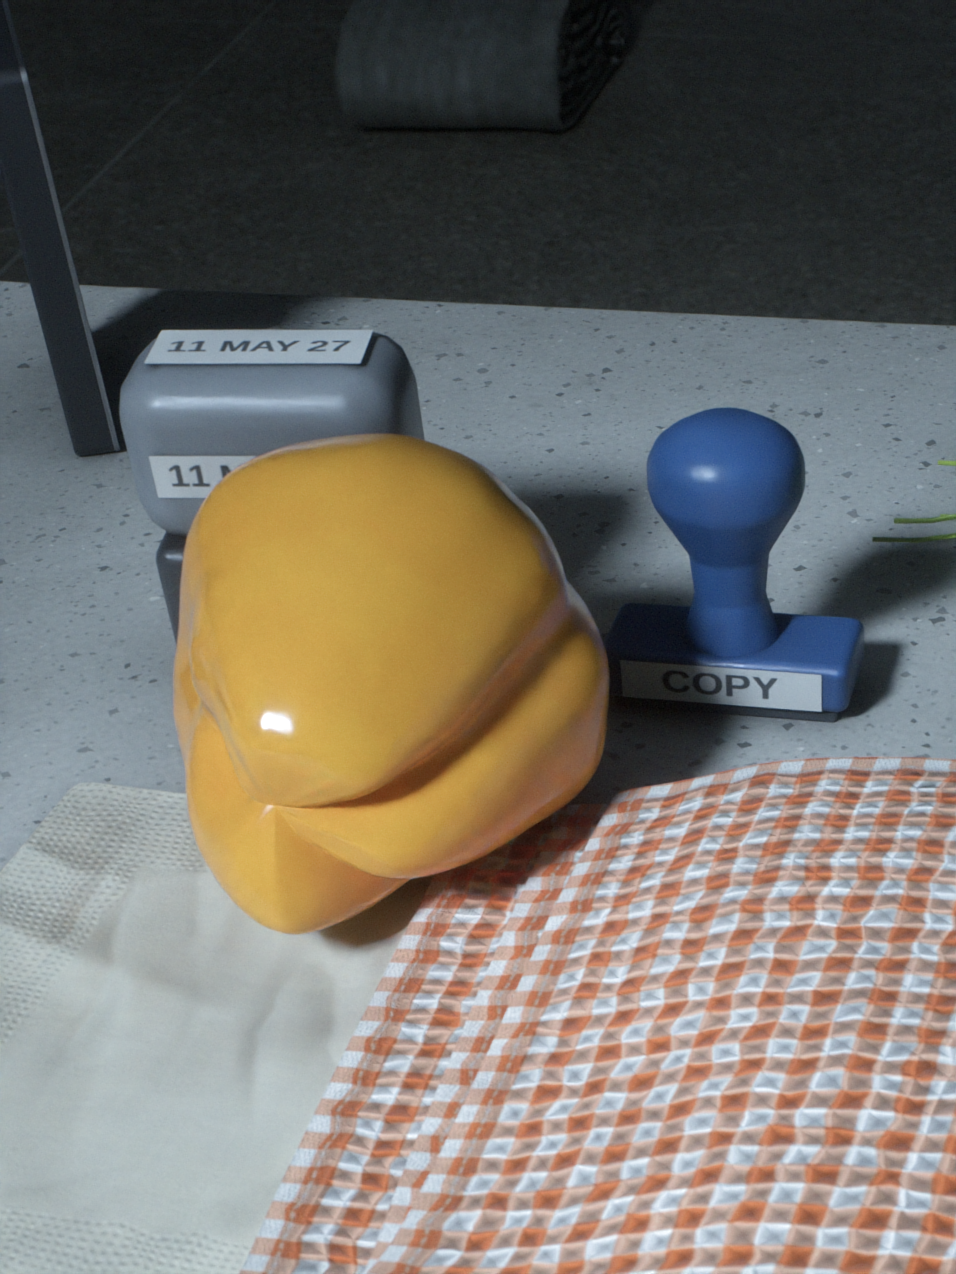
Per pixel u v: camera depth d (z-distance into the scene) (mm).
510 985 479
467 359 716
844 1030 432
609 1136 430
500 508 486
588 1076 446
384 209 2640
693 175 2693
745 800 500
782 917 461
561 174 2704
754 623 552
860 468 659
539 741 488
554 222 2602
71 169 2749
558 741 493
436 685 464
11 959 502
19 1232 442
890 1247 390
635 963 467
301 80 2951
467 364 713
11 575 625
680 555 625
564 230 2585
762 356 713
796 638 560
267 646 456
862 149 2740
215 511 480
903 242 2541
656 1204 410
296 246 2569
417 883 519
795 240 2551
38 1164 456
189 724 495
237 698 456
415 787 473
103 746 564
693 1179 411
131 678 586
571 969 473
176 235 2598
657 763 553
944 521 636
